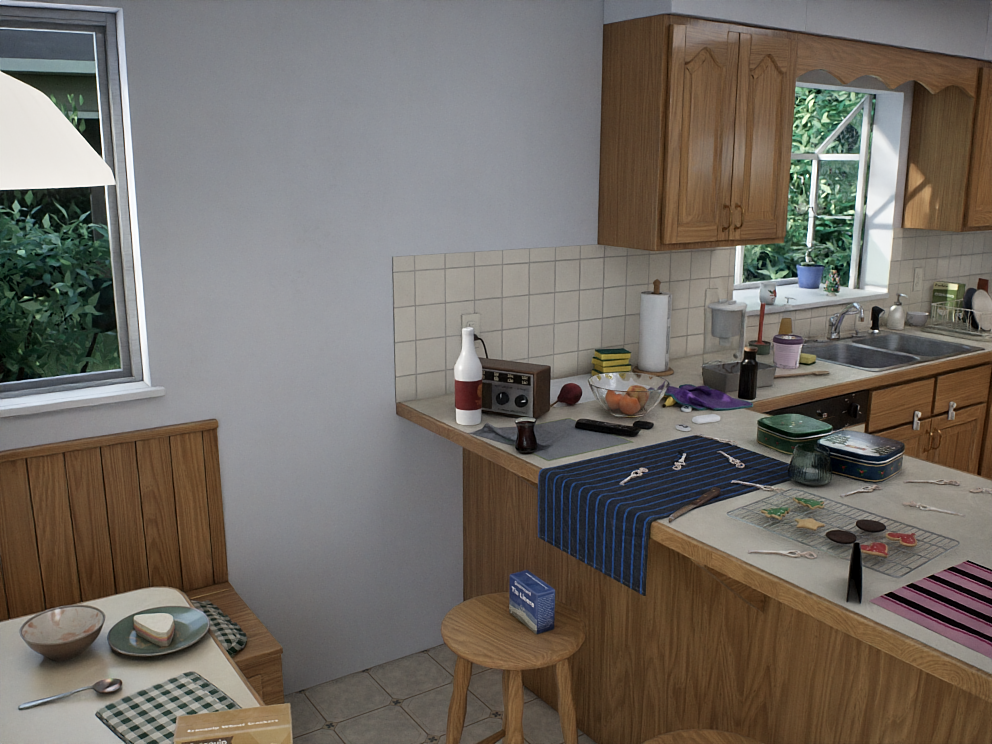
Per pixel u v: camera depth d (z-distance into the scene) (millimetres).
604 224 3178
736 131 3060
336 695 2877
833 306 4067
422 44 2699
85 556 2419
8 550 2304
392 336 2839
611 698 2551
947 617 1521
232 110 2425
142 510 2485
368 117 2649
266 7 2420
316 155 2584
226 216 2474
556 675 2102
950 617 1521
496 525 2952
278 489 2723
